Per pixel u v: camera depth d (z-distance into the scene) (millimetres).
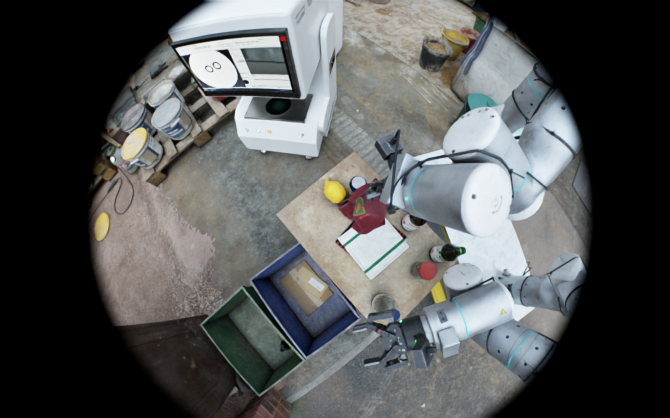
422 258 748
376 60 1817
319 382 1151
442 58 1584
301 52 685
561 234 1396
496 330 375
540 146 250
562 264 437
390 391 1136
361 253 747
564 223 1422
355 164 838
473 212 217
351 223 775
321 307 1271
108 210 1424
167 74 1524
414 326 404
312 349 999
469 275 452
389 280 728
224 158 1533
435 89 1732
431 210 283
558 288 426
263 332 1225
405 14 2099
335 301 1281
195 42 554
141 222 1402
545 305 505
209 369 886
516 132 488
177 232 1380
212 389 787
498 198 223
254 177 1492
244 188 1470
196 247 1356
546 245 1374
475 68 1339
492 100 1311
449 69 1793
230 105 1520
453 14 2191
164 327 813
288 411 1035
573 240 1381
